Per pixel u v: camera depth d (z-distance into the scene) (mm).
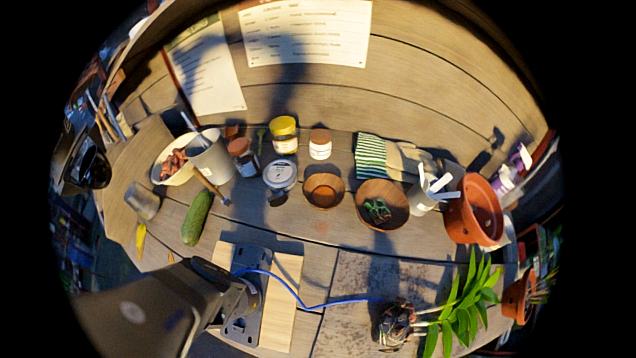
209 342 737
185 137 408
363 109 360
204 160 289
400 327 133
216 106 433
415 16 97
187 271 104
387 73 251
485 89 136
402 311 144
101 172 99
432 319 183
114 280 821
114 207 228
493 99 136
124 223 271
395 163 343
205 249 289
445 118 278
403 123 353
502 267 185
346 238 292
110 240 1121
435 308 170
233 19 168
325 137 343
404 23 126
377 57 225
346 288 239
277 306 221
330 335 199
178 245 292
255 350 190
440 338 155
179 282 76
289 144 368
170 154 401
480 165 324
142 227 308
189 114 477
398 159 345
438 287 214
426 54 167
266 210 329
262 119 470
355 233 296
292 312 216
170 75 282
